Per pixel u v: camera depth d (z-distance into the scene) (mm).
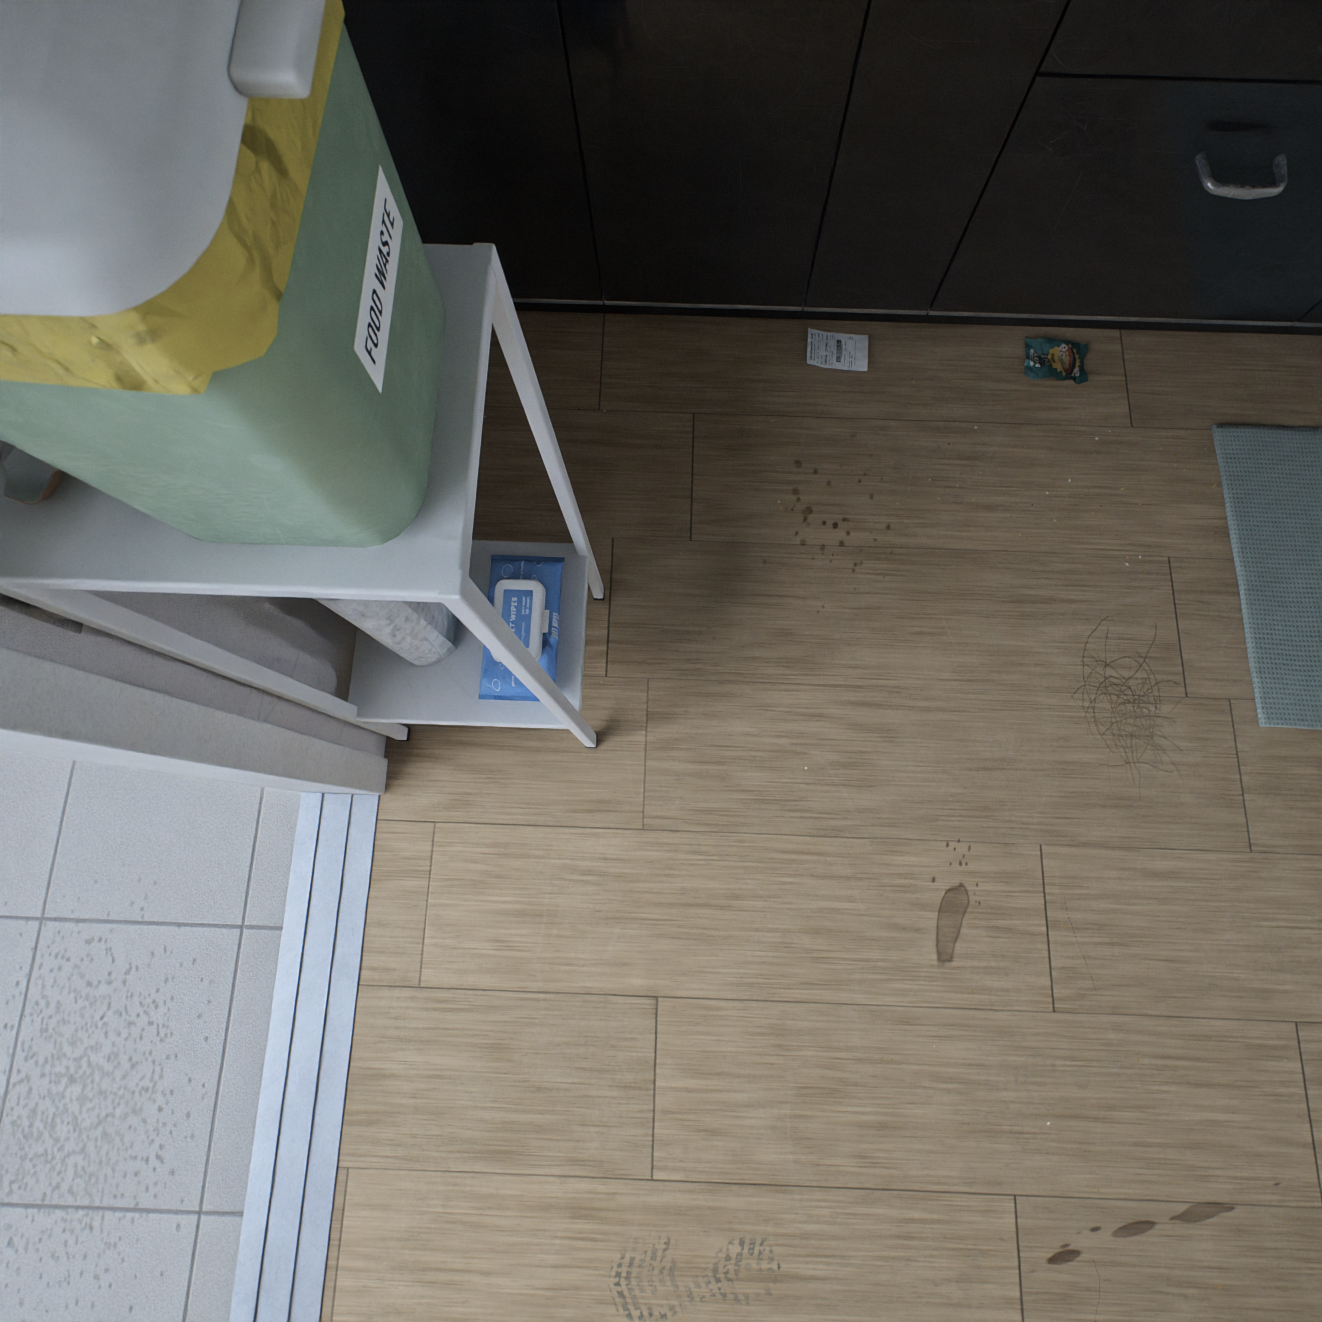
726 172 797
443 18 657
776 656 996
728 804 952
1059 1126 869
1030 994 902
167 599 561
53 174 183
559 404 1080
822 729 974
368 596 391
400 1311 829
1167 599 1013
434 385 399
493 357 1097
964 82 695
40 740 469
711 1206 852
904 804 952
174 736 562
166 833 945
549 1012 898
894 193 815
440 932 918
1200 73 679
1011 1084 879
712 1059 886
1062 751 967
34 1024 895
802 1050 888
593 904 925
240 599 651
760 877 932
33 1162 862
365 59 695
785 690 985
